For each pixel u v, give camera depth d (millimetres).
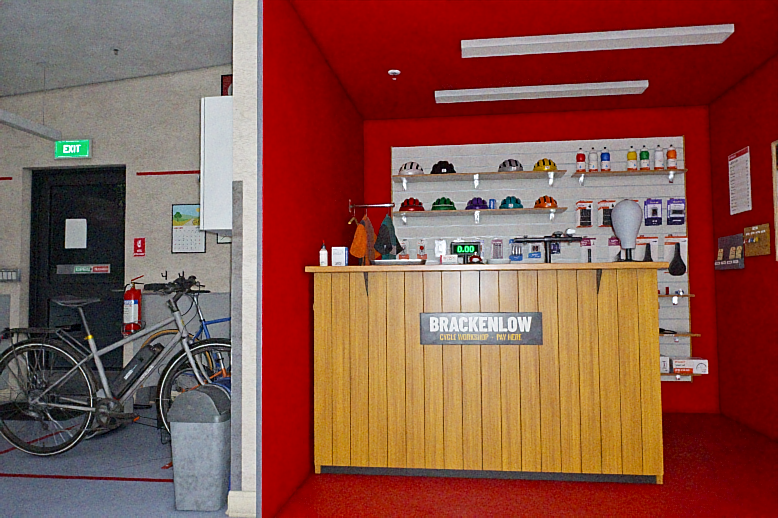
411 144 5045
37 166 5531
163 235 5340
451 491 2914
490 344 3109
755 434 3974
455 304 3146
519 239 3130
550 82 4199
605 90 4252
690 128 4765
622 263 2915
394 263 3126
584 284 3068
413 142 5044
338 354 3212
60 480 3134
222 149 2741
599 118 4859
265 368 2529
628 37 3347
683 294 4617
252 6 2747
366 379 3186
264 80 2572
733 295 4362
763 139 3892
